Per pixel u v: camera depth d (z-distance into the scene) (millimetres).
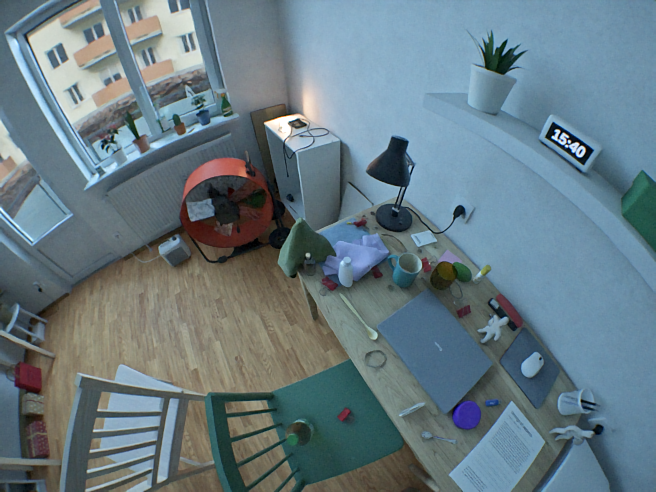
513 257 613
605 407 329
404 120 782
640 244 164
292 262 754
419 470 771
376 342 629
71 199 1111
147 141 1242
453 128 615
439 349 581
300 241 736
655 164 149
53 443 689
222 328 1408
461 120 413
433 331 615
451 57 473
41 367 1041
